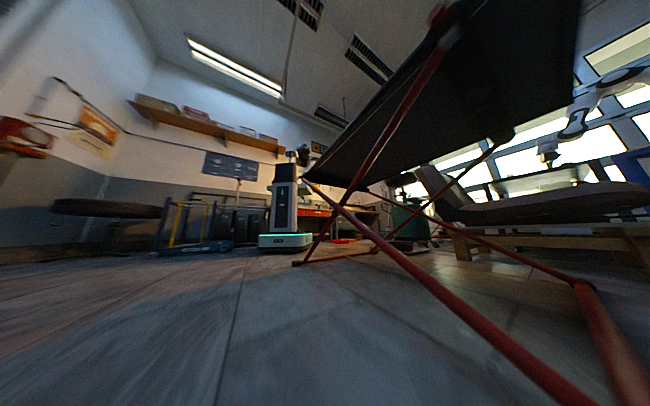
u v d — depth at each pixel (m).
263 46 2.122
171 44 2.079
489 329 0.160
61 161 1.263
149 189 1.813
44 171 1.169
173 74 2.268
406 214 1.432
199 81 2.449
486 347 0.225
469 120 0.529
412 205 1.425
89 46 1.376
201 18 1.834
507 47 0.318
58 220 1.283
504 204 0.723
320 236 0.640
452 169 2.108
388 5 1.758
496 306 0.342
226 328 0.282
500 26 0.282
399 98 0.428
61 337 0.266
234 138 2.411
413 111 0.485
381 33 2.007
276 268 0.741
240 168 2.449
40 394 0.171
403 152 0.741
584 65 1.295
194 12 1.783
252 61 2.305
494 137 0.526
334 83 2.674
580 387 0.167
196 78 2.435
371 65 2.341
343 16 1.841
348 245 1.826
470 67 0.293
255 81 2.554
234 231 1.666
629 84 0.797
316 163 0.793
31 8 1.054
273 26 1.918
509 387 0.168
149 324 0.300
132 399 0.164
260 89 2.707
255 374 0.190
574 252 1.025
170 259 1.068
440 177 1.017
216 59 2.227
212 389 0.173
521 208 0.671
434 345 0.231
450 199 0.938
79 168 1.394
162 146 1.982
